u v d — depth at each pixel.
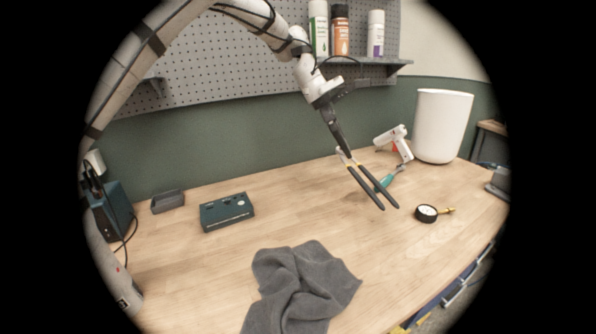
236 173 0.813
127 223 0.540
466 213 0.514
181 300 0.351
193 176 0.744
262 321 0.307
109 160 0.591
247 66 0.640
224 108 0.689
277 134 0.815
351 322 0.305
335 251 0.446
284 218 0.563
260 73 0.667
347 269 0.397
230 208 0.557
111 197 0.485
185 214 0.606
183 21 0.233
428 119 0.729
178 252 0.465
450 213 0.523
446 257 0.395
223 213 0.537
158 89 0.539
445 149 0.735
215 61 0.594
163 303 0.342
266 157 0.838
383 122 1.031
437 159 0.768
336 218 0.549
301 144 0.882
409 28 0.848
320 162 0.900
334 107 0.871
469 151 1.649
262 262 0.417
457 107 0.646
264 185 0.742
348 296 0.337
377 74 0.862
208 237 0.510
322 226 0.524
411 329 0.930
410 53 0.914
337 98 0.535
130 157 0.620
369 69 0.834
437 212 0.491
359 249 0.446
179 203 0.638
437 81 1.080
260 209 0.609
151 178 0.680
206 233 0.524
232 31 0.575
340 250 0.448
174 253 0.462
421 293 0.333
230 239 0.501
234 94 0.662
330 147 0.956
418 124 0.784
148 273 0.405
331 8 0.605
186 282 0.388
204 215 0.534
